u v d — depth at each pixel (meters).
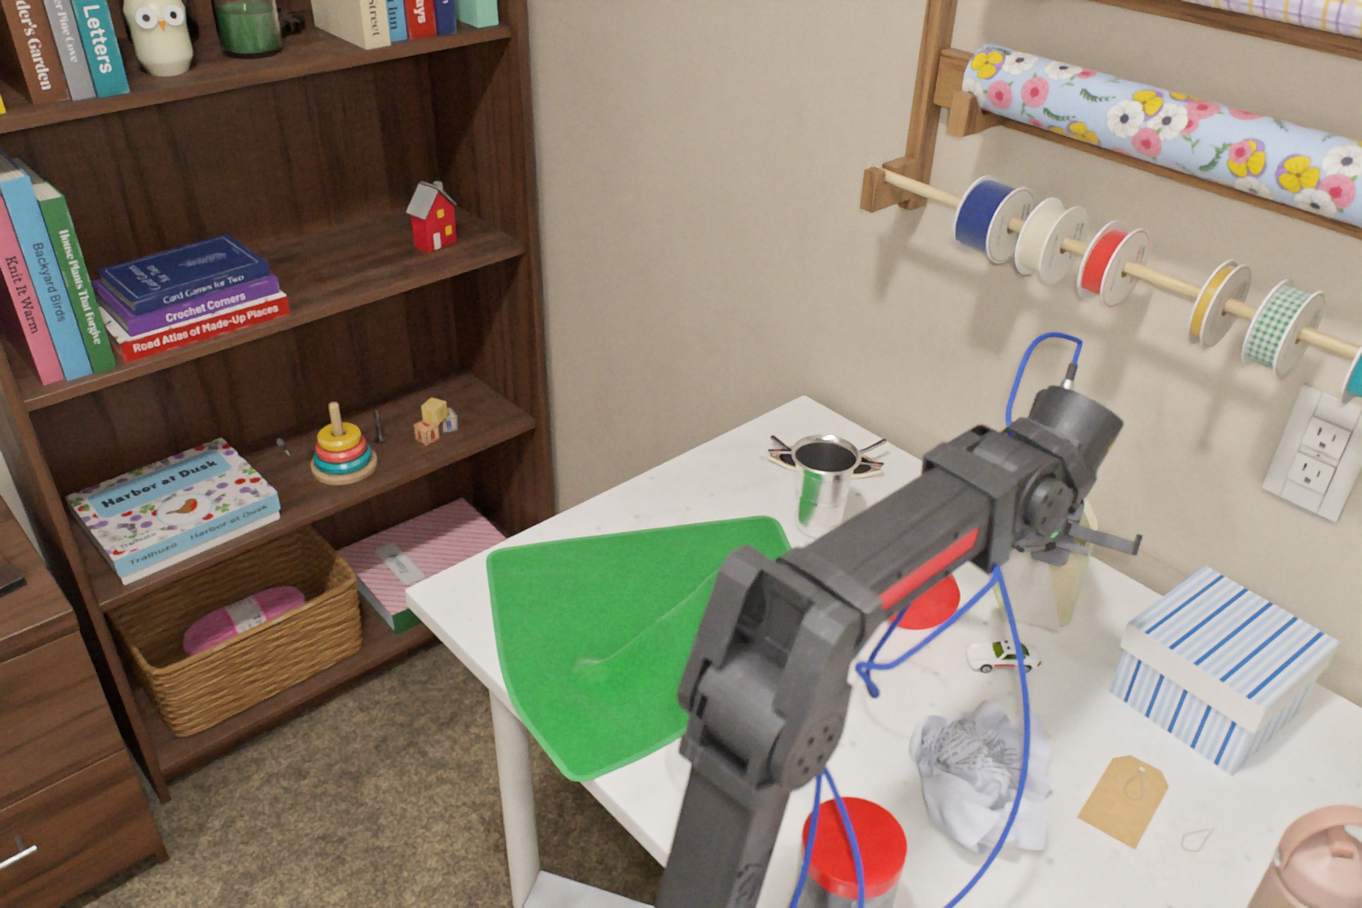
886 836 0.806
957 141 1.173
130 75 1.398
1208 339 0.948
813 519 1.214
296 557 2.100
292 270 1.735
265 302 1.585
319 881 1.724
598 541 1.220
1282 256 0.967
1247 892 0.885
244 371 1.888
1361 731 1.025
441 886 1.722
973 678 1.067
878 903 0.794
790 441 1.390
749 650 0.664
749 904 0.714
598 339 1.843
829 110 1.289
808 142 1.332
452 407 2.061
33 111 1.280
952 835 0.889
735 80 1.385
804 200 1.372
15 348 1.511
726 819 0.666
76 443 1.749
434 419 1.949
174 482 1.766
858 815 0.820
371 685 2.058
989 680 1.066
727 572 0.640
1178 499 1.132
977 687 1.058
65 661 1.453
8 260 1.350
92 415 1.746
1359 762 0.995
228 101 1.671
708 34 1.391
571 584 1.161
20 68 1.278
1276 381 1.011
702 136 1.469
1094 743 1.005
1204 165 0.899
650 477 1.321
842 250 1.355
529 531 1.233
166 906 1.684
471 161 1.869
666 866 0.715
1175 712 1.002
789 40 1.296
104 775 1.574
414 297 2.051
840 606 0.611
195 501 1.728
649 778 0.962
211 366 1.843
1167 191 1.022
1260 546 1.083
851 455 1.208
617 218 1.679
